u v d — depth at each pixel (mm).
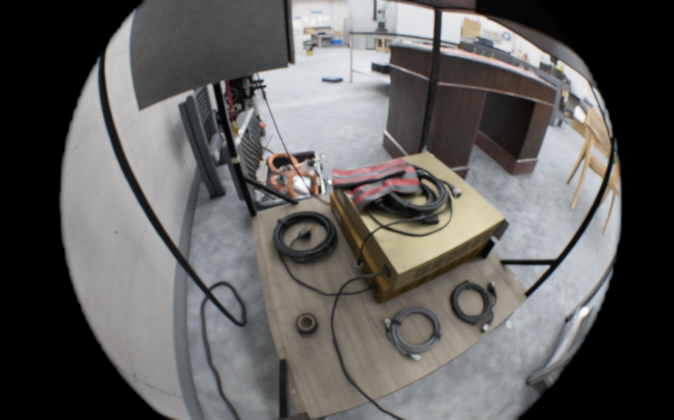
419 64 960
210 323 696
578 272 713
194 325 678
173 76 121
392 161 774
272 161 1406
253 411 462
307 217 859
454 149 1130
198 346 615
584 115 2376
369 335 542
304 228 797
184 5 88
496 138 1487
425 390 519
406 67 1086
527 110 1111
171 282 691
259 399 501
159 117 832
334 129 1919
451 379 532
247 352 629
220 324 699
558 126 2674
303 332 538
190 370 525
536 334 566
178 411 288
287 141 1771
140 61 98
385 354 498
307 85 3302
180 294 722
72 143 201
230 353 618
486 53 1864
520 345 557
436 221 598
